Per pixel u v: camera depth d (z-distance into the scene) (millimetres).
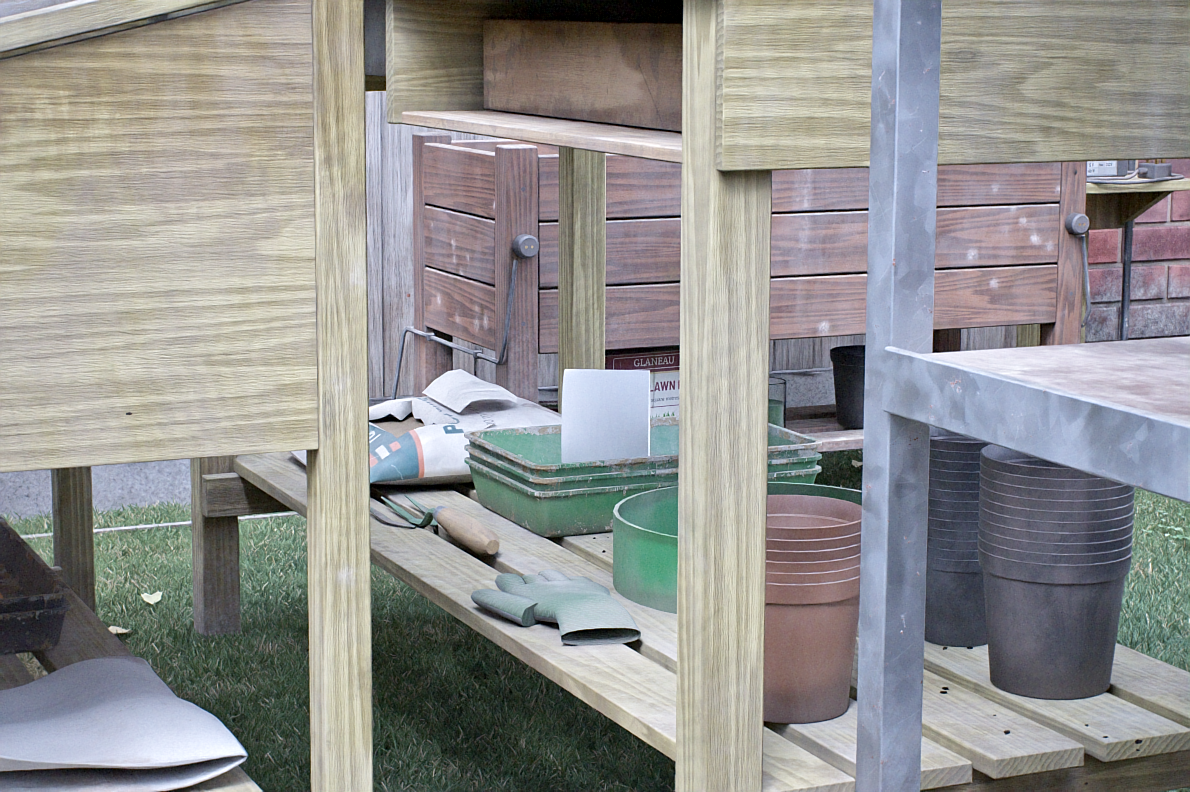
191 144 1738
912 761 1541
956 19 1718
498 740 2628
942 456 2133
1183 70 1807
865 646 1538
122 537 3624
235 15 1737
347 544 1831
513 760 2571
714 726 1739
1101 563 1974
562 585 2295
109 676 2089
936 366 1428
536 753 2593
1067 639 1987
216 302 1764
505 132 2040
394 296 4013
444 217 3644
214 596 3059
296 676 2885
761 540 1732
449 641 3049
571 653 2139
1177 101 1809
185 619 3143
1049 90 1760
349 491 1825
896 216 1474
